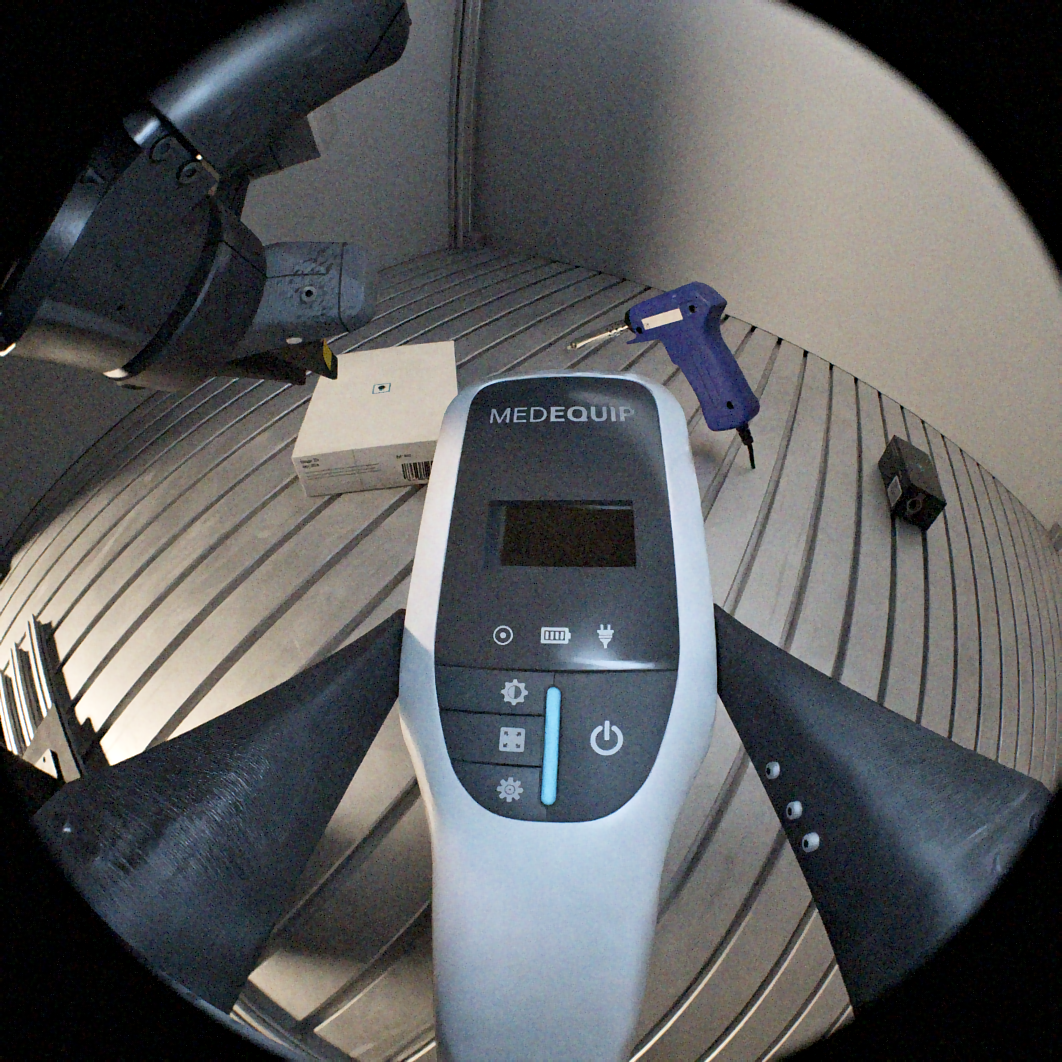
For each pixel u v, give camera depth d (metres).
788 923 0.149
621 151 0.555
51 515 0.306
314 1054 0.067
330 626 0.271
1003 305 0.300
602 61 0.421
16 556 0.256
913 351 0.486
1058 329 0.214
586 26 0.364
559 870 0.059
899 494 0.364
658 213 0.611
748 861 0.182
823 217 0.450
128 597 0.261
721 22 0.254
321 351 0.177
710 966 0.141
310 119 0.082
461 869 0.060
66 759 0.137
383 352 0.415
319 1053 0.070
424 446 0.329
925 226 0.334
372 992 0.121
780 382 0.525
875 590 0.310
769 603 0.300
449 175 0.710
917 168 0.269
